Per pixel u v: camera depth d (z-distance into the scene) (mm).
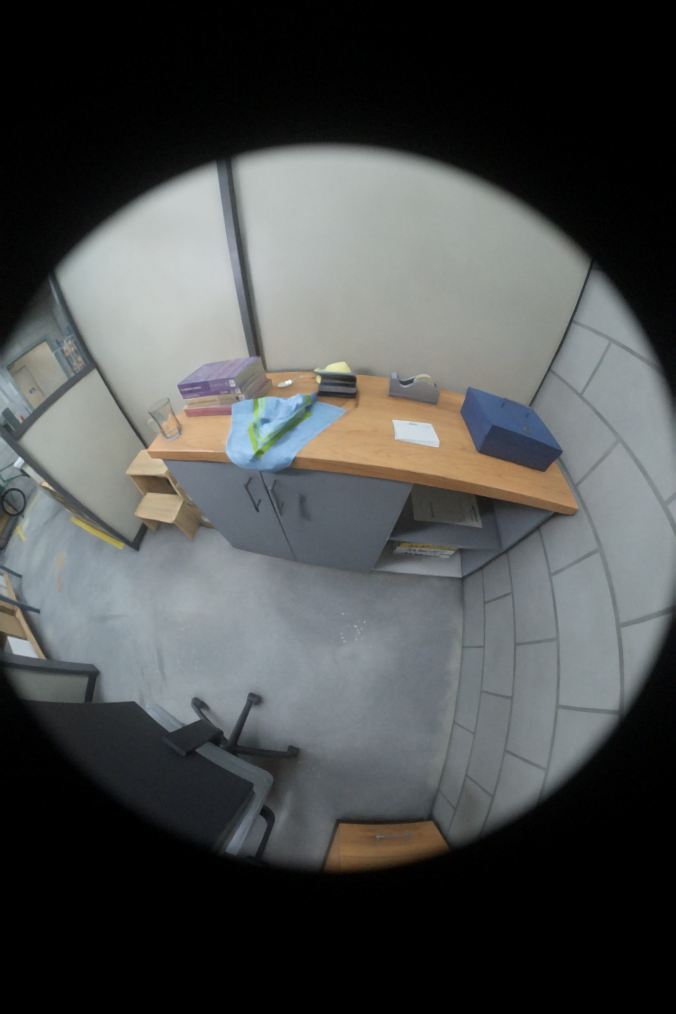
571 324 249
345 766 537
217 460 463
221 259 336
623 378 148
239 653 858
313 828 305
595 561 270
